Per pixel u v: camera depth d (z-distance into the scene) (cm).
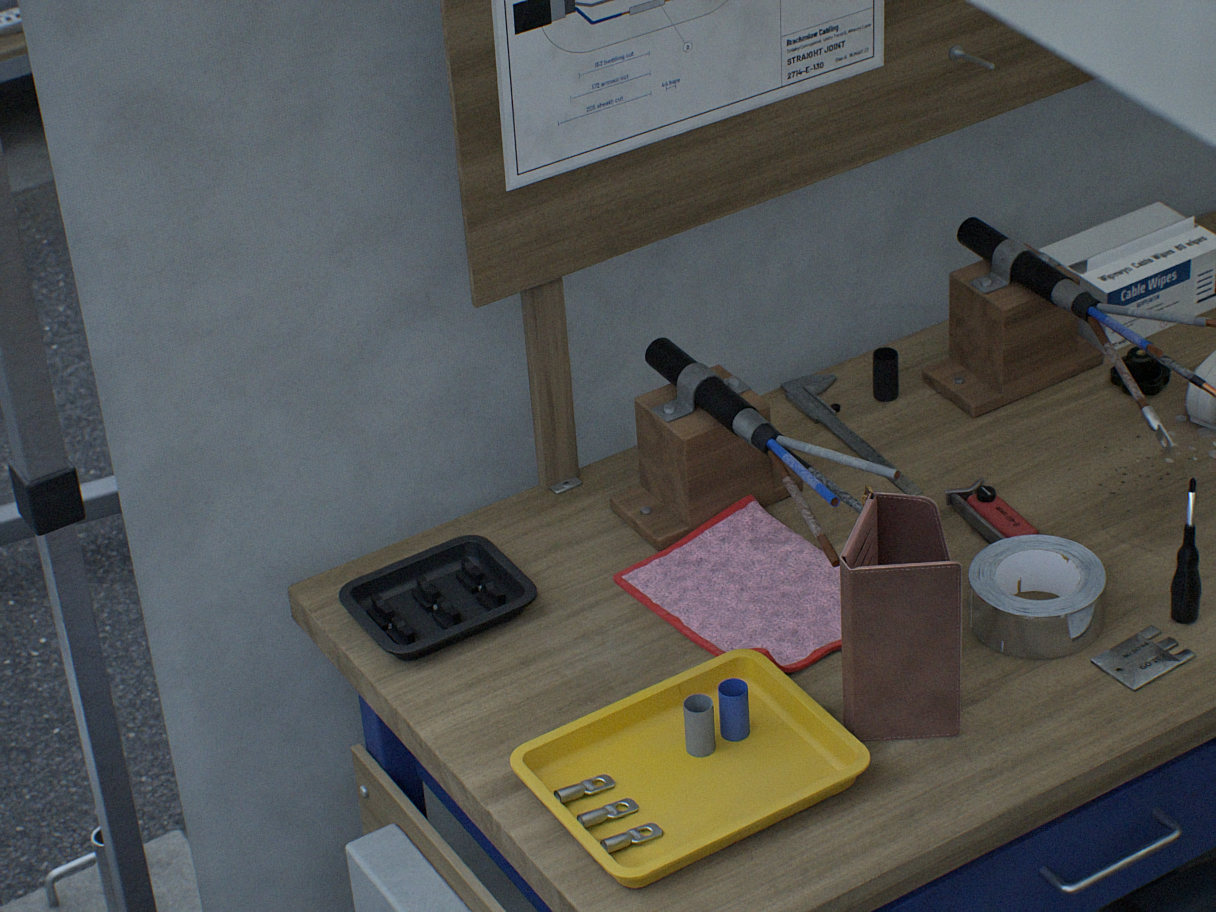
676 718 250.3
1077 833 251.3
